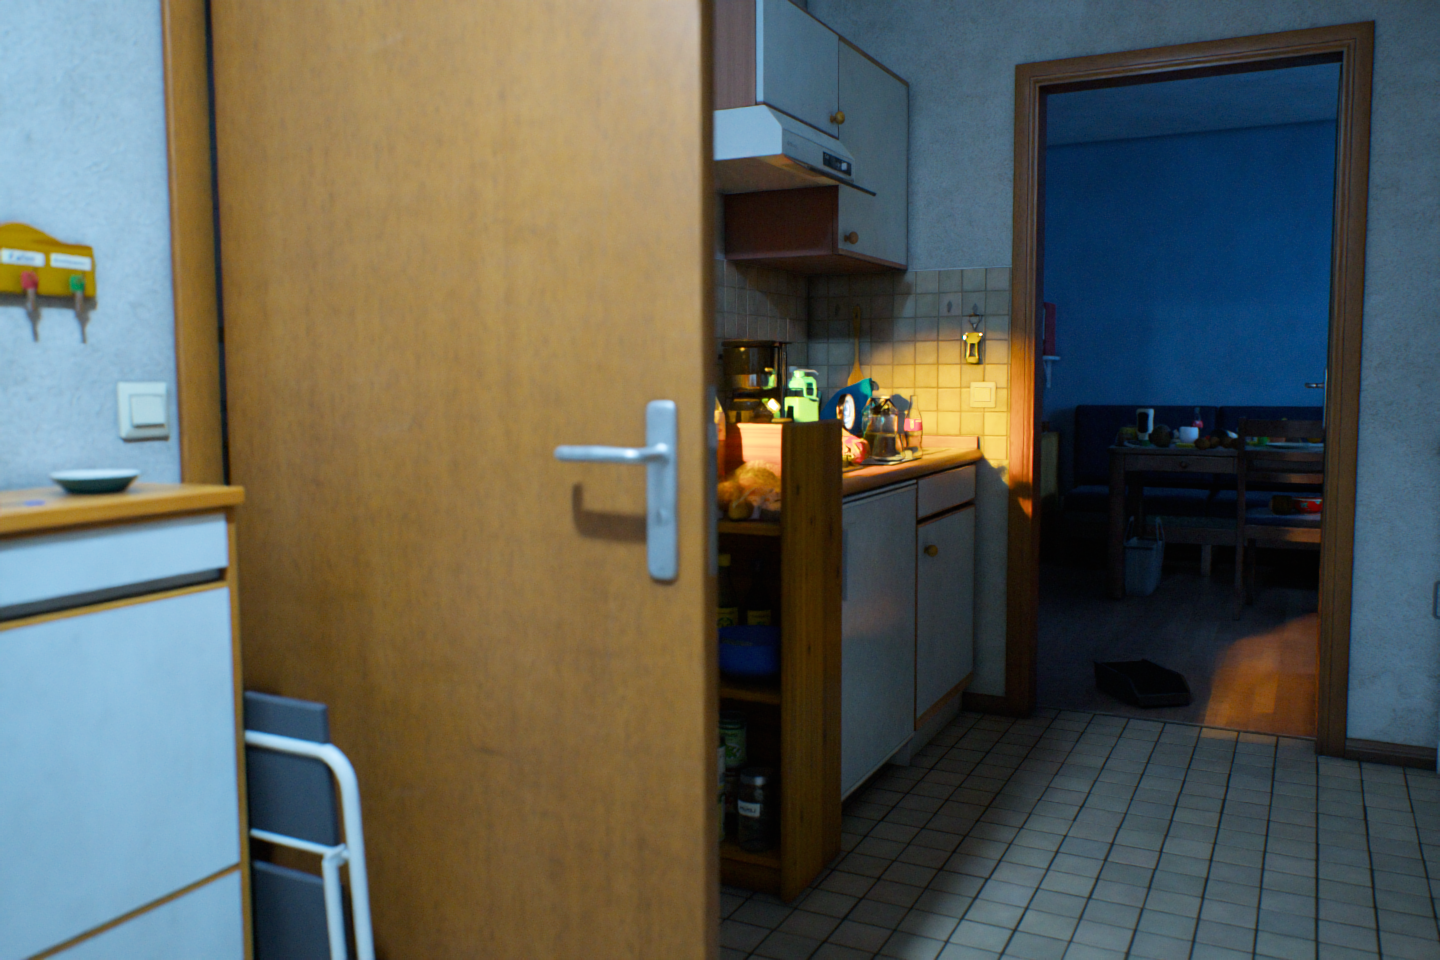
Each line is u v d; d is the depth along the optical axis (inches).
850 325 154.27
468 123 61.48
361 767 68.97
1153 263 272.94
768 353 127.13
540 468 60.90
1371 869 102.36
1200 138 266.37
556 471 60.41
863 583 112.03
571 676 60.94
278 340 69.65
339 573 68.64
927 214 148.68
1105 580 245.38
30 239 61.79
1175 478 269.09
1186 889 98.50
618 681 59.51
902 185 147.33
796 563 94.53
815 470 97.47
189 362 70.71
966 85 145.21
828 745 102.26
